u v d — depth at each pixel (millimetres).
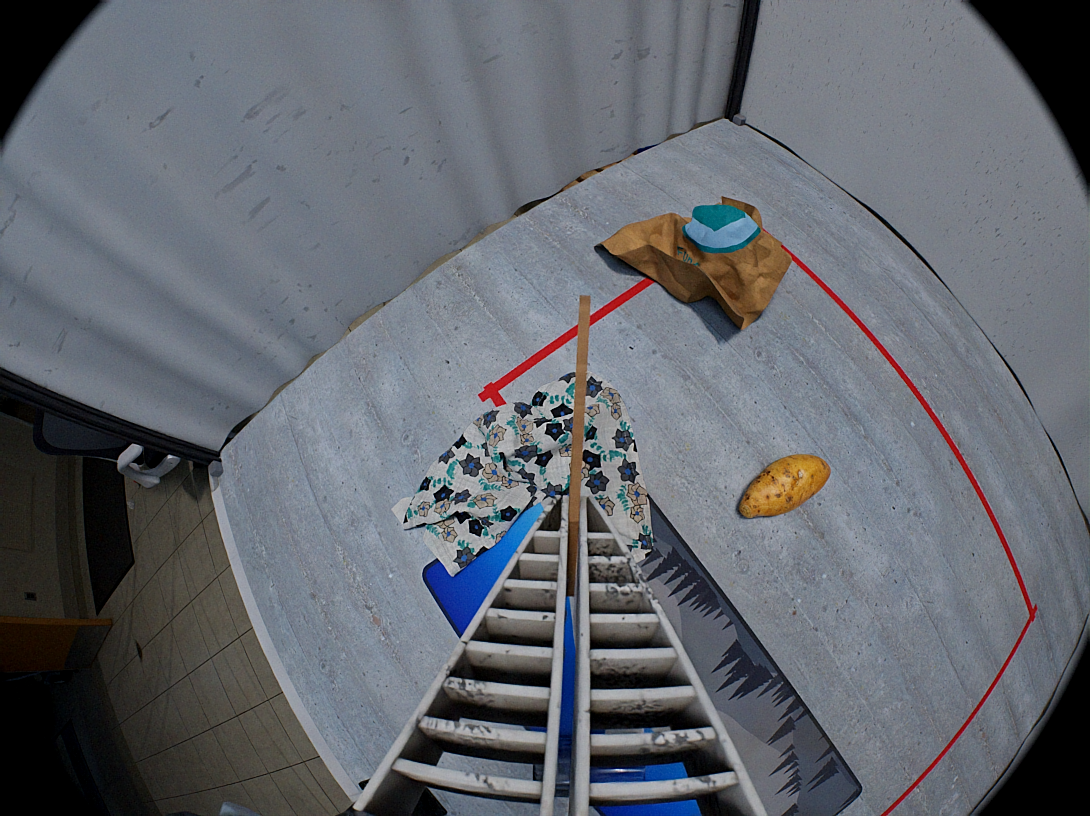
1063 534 195
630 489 356
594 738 55
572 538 122
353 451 435
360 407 453
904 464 314
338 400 463
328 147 283
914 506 297
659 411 390
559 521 134
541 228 498
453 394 436
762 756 246
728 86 479
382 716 325
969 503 274
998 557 237
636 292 439
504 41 285
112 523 1489
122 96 113
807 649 281
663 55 374
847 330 378
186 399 386
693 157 509
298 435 458
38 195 101
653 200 487
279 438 463
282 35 169
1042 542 211
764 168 483
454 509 360
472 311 469
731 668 290
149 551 1368
